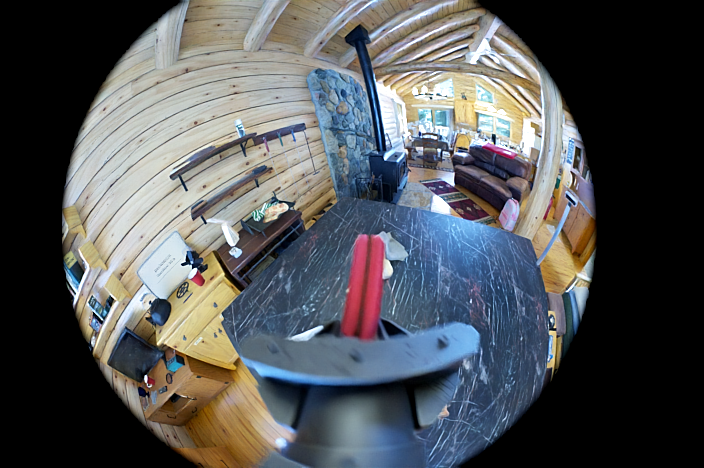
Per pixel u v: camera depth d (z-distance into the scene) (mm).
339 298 602
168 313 505
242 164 1073
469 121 3450
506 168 1295
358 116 2142
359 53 1148
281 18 420
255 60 731
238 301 675
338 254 807
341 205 1215
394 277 613
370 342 52
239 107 866
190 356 570
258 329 537
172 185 650
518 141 2137
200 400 382
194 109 581
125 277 343
